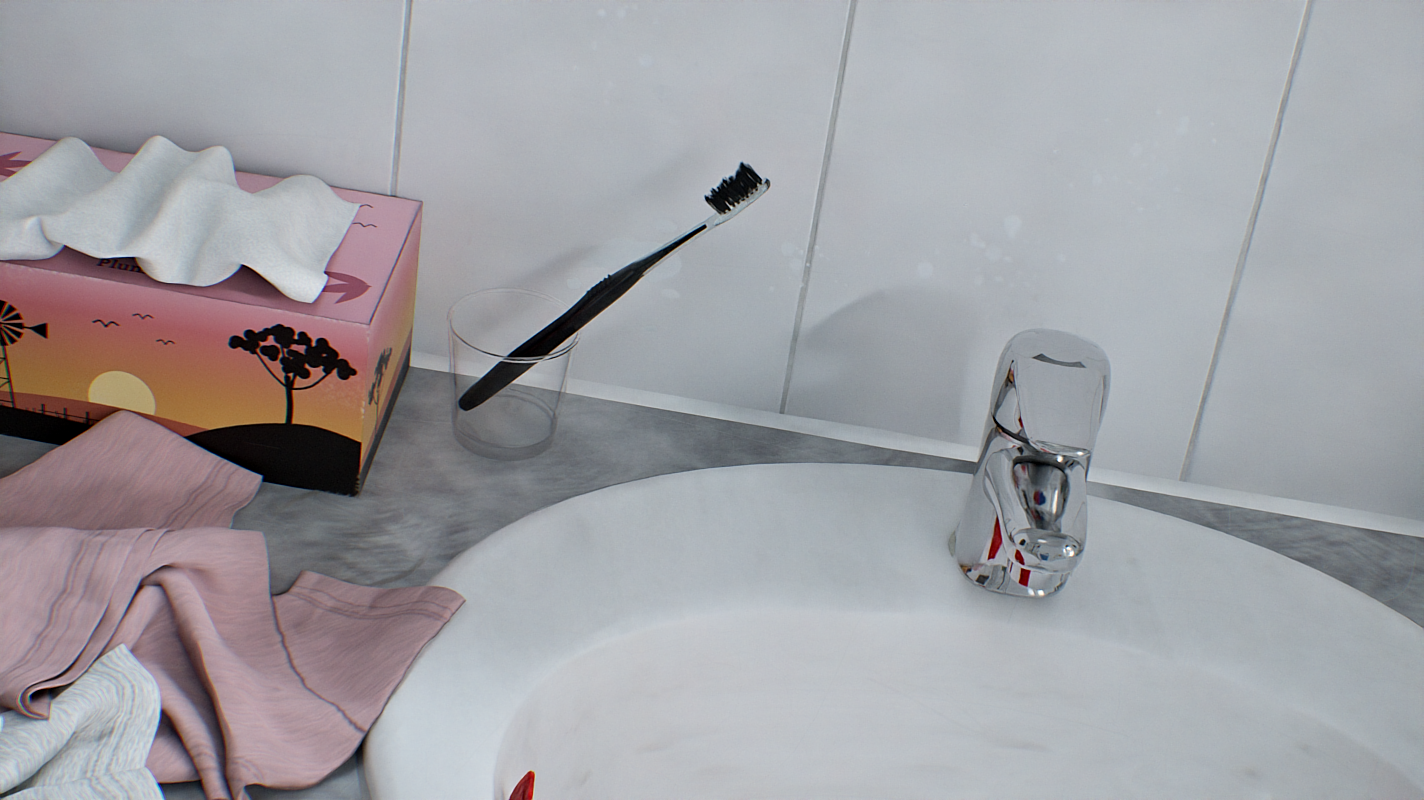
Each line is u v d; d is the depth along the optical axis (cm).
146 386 116.5
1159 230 122.4
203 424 117.3
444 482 121.0
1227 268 123.2
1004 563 117.4
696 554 116.7
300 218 116.9
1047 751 118.9
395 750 102.7
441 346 128.6
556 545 115.6
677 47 119.2
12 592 102.9
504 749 105.3
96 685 99.1
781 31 118.4
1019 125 120.0
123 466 116.0
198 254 113.2
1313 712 114.4
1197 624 118.1
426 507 119.1
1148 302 124.5
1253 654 116.8
